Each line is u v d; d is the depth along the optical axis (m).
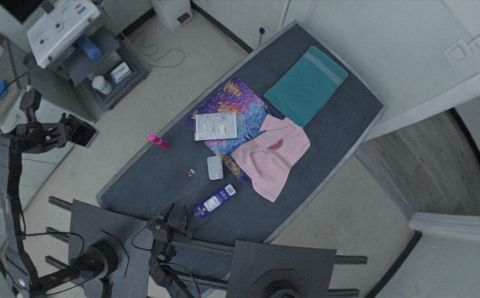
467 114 1.496
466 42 0.417
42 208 1.553
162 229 0.544
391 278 1.349
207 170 0.806
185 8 1.701
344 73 0.852
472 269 0.709
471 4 0.315
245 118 0.837
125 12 1.611
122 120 1.694
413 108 0.822
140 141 1.662
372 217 1.544
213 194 0.760
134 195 0.789
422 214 1.423
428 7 0.469
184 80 1.751
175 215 0.776
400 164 1.619
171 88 1.739
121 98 1.729
